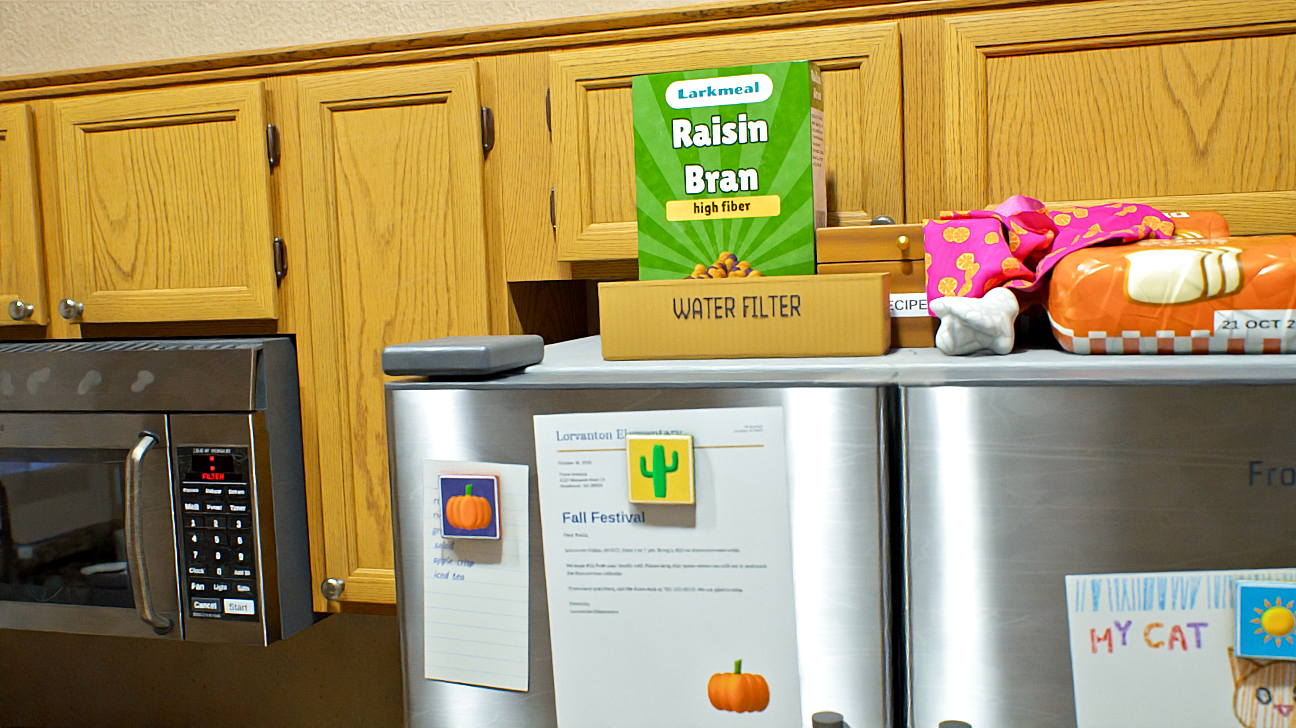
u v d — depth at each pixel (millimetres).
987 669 967
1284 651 895
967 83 1411
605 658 1062
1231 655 912
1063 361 1018
